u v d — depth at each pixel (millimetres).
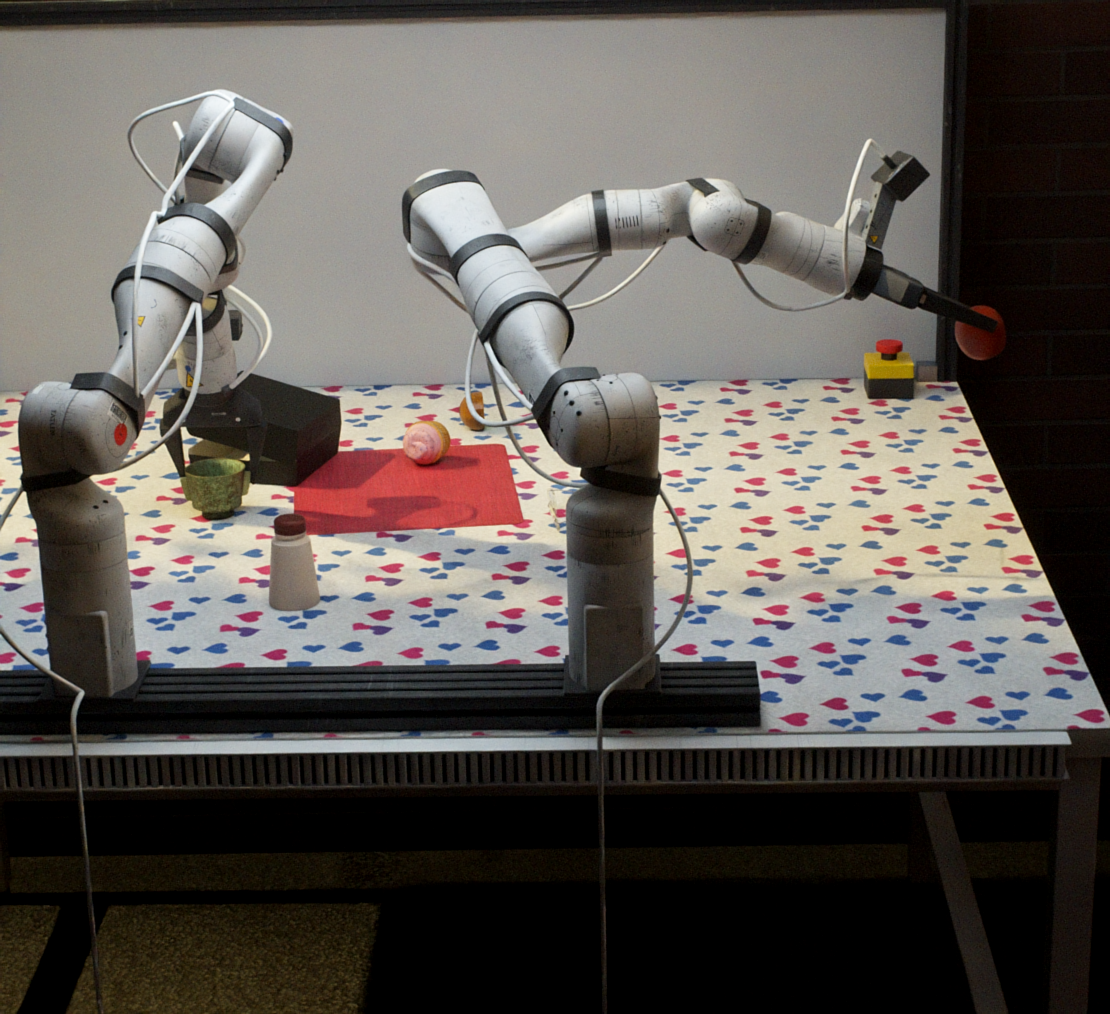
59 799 2690
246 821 4269
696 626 2915
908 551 3133
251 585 3073
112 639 2638
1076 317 3956
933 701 2698
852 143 3731
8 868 4142
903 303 2886
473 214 2798
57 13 3669
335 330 3846
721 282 3807
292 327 3846
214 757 2625
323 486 3419
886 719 2657
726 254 2869
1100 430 4019
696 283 3808
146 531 3267
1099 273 3932
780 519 3255
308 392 3527
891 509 3282
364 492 3391
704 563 3109
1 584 3096
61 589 2611
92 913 2668
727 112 3720
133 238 3804
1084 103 3843
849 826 4260
